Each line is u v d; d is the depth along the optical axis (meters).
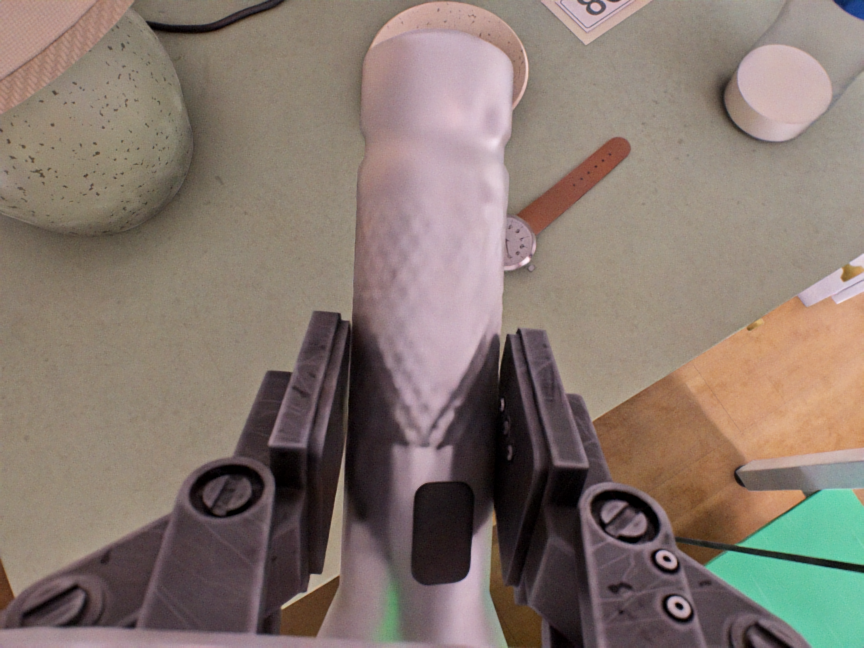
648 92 0.424
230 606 0.064
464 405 0.107
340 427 0.112
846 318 1.220
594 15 0.440
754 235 0.394
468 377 0.108
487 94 0.107
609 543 0.076
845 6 0.313
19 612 0.066
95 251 0.385
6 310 0.373
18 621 0.065
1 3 0.176
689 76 0.428
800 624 0.846
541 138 0.412
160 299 0.377
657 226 0.395
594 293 0.381
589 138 0.413
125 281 0.380
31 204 0.319
